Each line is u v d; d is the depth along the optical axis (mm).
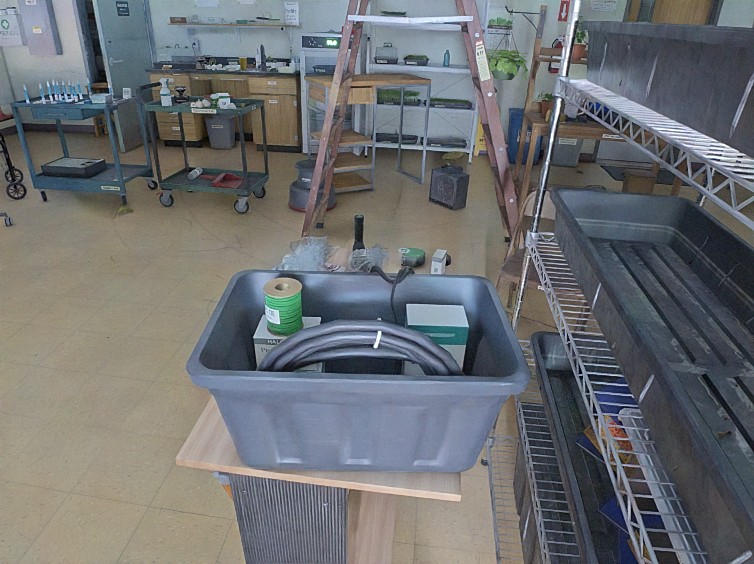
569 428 1217
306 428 802
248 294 998
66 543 1491
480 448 848
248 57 5750
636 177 3735
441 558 1510
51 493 1648
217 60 5805
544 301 2923
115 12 5097
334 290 1008
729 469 493
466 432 809
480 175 5178
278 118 5470
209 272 3104
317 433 810
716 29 551
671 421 642
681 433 613
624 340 818
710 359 858
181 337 2487
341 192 4540
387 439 819
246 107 3623
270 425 809
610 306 888
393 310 969
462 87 5658
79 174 4084
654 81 768
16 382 2134
